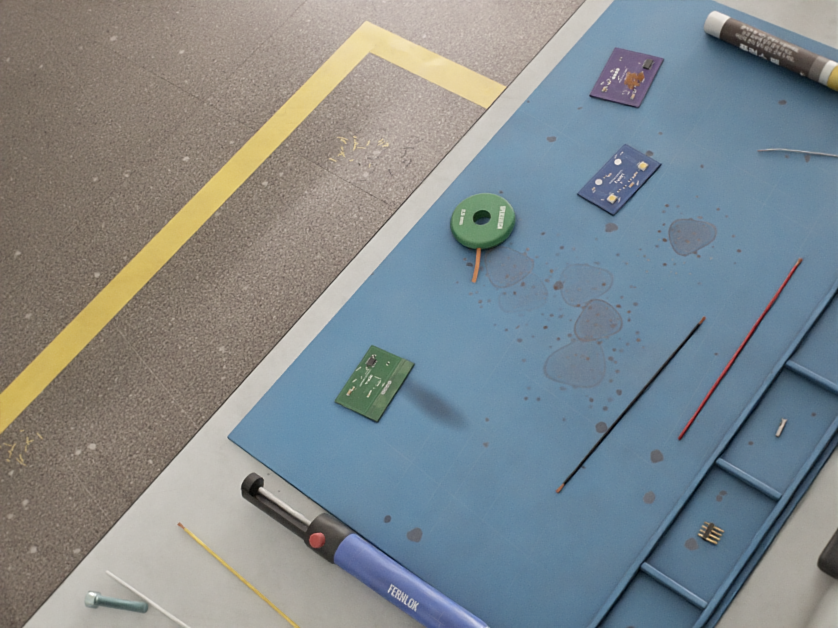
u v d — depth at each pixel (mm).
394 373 745
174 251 1823
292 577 692
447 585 669
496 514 686
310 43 2001
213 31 2061
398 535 690
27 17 2172
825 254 733
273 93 1957
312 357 764
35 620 709
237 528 715
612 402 708
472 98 1870
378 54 1958
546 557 667
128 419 1681
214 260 1800
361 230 1777
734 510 661
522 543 674
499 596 660
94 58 2082
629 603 645
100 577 715
